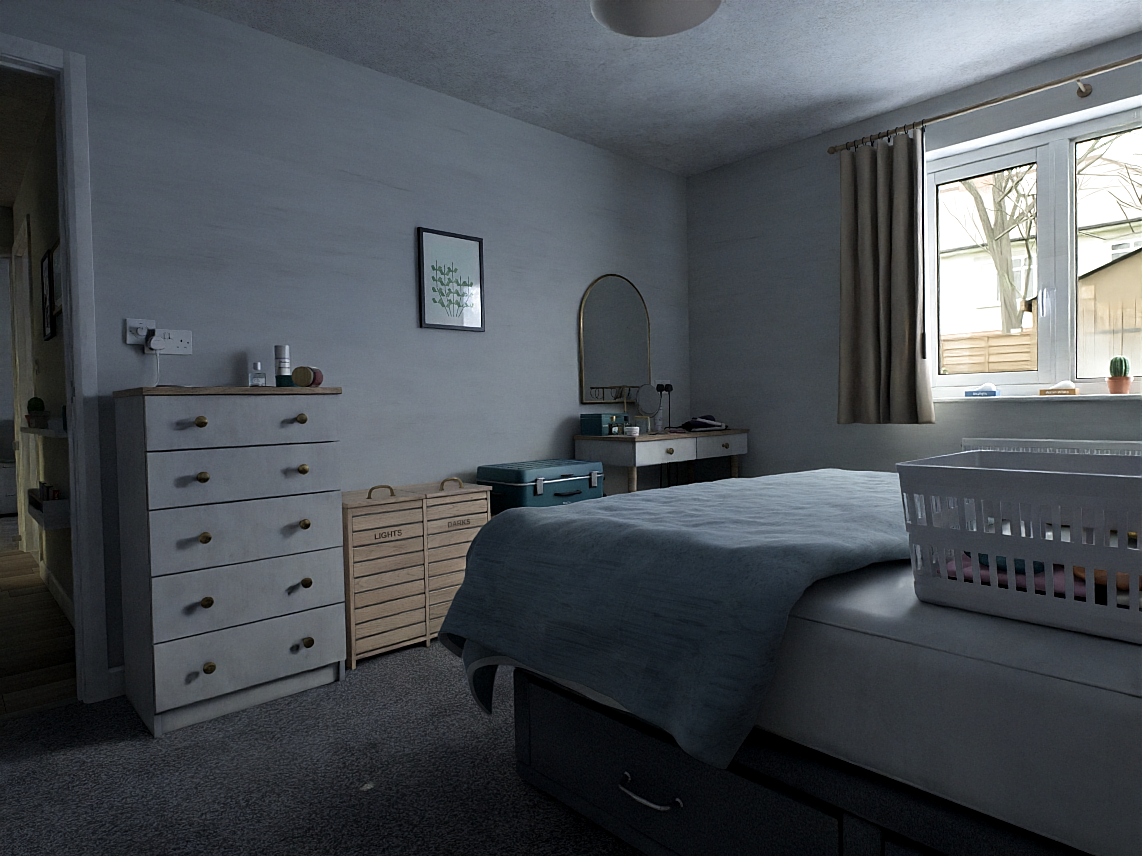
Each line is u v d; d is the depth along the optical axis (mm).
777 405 3890
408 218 2969
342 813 1557
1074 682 813
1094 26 2641
